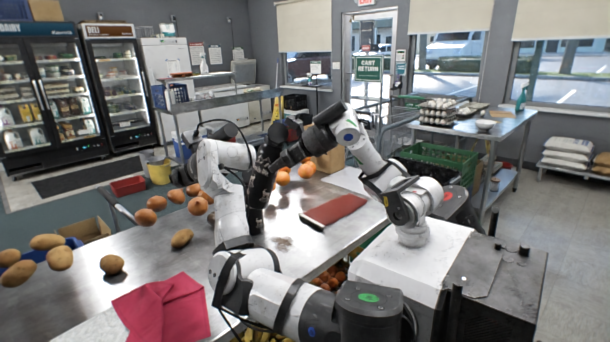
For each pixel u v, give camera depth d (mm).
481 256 562
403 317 486
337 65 5736
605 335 1798
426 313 493
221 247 627
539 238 2681
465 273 524
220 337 834
